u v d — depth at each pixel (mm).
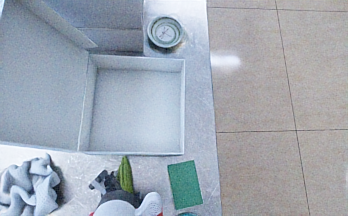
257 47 1717
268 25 1774
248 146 1528
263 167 1503
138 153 526
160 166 589
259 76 1661
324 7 1869
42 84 427
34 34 418
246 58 1686
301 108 1632
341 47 1791
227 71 1645
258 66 1680
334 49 1780
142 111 615
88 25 536
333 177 1533
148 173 582
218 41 1697
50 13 420
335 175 1538
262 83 1649
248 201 1442
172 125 613
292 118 1607
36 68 417
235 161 1495
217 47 1684
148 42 670
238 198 1441
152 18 690
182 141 547
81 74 529
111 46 628
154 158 592
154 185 576
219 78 1626
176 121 617
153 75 642
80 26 537
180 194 548
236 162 1494
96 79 624
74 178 562
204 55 677
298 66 1712
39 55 425
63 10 478
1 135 352
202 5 719
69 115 486
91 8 477
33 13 418
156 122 611
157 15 694
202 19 706
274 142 1552
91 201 553
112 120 601
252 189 1462
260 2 1819
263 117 1587
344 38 1814
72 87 500
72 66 503
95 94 613
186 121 624
